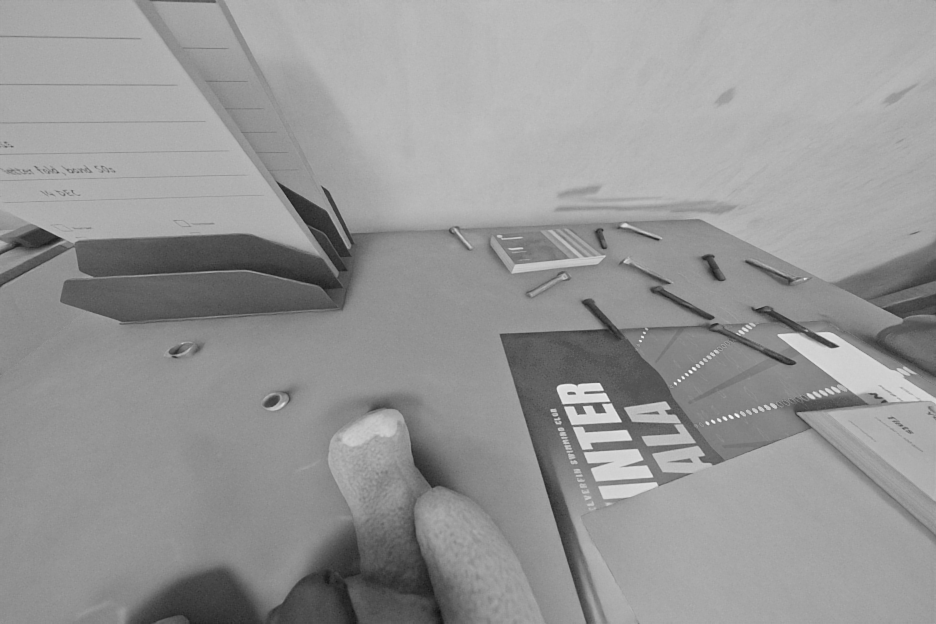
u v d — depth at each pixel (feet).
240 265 0.823
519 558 0.465
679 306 0.971
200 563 0.458
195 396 0.691
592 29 0.769
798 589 0.438
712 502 0.526
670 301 0.992
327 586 0.312
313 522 0.500
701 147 1.171
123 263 0.763
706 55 0.855
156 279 0.672
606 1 0.718
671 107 0.997
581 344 0.830
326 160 1.060
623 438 0.618
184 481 0.549
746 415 0.661
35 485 0.542
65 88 0.442
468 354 0.800
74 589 0.434
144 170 0.583
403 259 1.201
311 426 0.635
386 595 0.350
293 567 0.455
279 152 0.788
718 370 0.761
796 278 1.045
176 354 0.791
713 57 0.862
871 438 0.567
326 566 0.456
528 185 1.274
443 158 1.101
